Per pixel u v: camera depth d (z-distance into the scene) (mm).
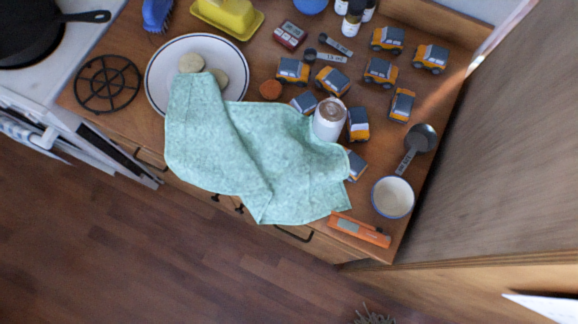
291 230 1138
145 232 1709
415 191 847
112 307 1616
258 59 935
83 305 1616
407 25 973
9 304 1613
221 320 1610
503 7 822
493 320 834
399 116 864
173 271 1664
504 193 504
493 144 618
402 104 850
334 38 957
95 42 938
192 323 1604
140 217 1728
